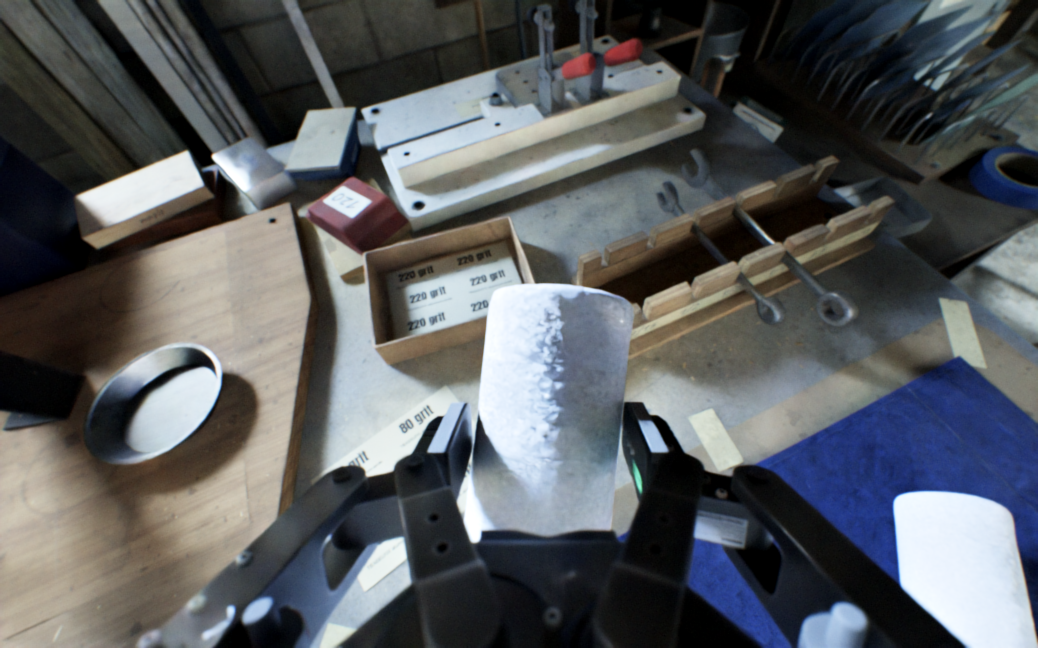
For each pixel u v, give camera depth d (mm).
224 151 556
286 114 1545
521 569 83
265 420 366
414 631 71
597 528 143
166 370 394
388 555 322
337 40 1437
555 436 136
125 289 454
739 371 383
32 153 1333
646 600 66
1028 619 234
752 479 106
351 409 387
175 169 528
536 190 525
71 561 315
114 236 490
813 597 83
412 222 487
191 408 372
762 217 464
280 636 77
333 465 360
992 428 340
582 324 138
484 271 454
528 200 517
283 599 83
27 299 455
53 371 373
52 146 1340
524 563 84
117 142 1304
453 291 442
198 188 508
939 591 250
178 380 388
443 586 69
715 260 440
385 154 549
